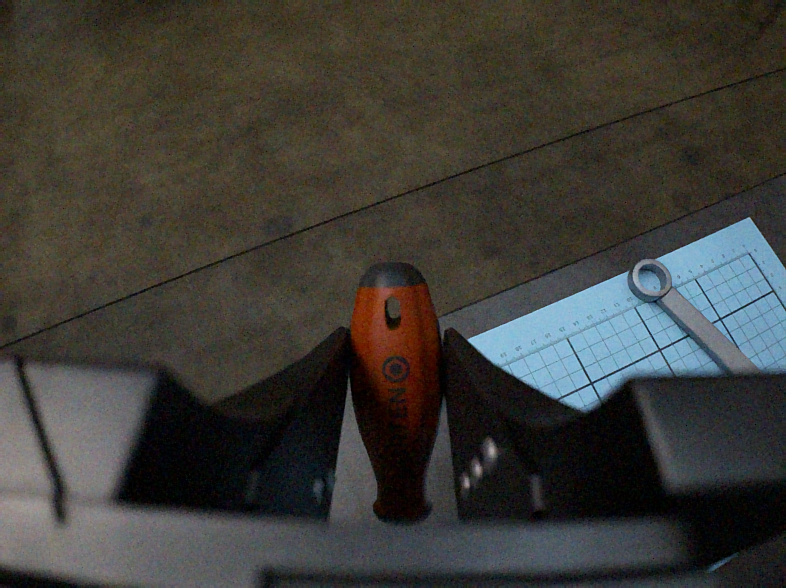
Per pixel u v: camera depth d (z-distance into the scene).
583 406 0.286
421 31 1.665
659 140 1.474
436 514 0.269
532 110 1.521
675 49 1.633
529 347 0.300
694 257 0.321
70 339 1.259
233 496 0.057
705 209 0.340
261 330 1.262
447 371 0.140
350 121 1.514
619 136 1.480
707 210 0.340
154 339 1.257
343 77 1.586
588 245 1.337
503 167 1.439
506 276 1.306
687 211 1.375
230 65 1.623
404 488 0.144
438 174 1.432
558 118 1.508
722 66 1.604
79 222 1.399
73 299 1.304
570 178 1.421
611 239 1.343
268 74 1.600
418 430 0.139
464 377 0.112
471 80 1.572
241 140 1.496
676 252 0.323
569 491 0.052
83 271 1.336
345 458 0.281
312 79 1.586
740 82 1.581
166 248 1.358
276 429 0.075
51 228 1.394
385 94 1.554
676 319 0.300
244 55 1.639
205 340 1.254
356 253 1.340
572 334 0.303
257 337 1.255
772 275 0.315
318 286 1.305
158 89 1.592
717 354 0.288
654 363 0.294
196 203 1.412
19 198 1.441
